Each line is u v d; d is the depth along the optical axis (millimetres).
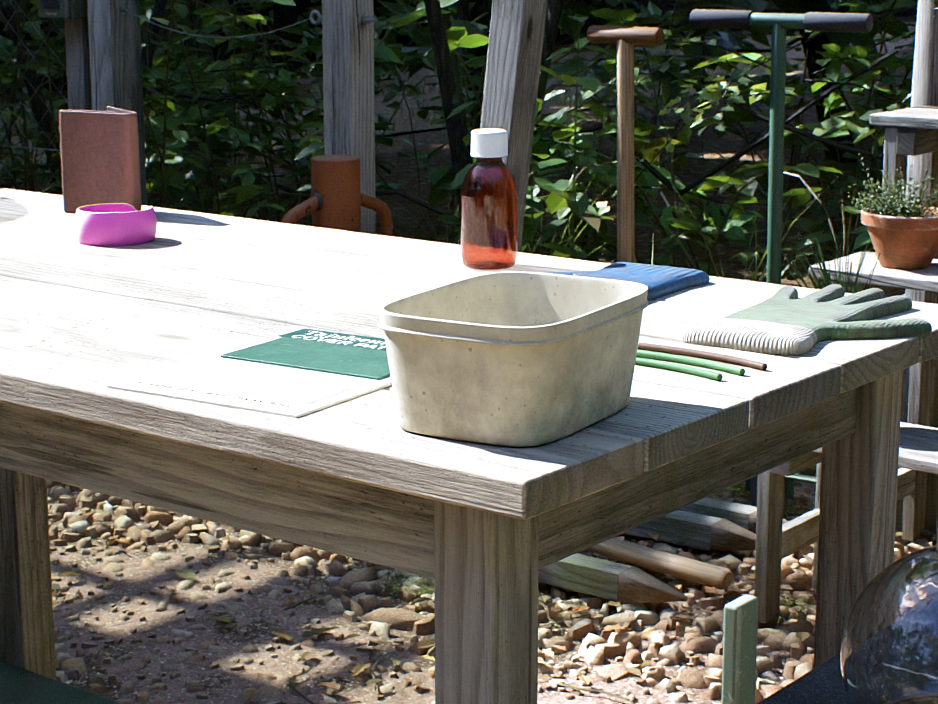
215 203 5834
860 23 3252
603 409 1163
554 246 4407
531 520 1137
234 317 1477
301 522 1222
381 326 1126
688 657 2904
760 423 1235
